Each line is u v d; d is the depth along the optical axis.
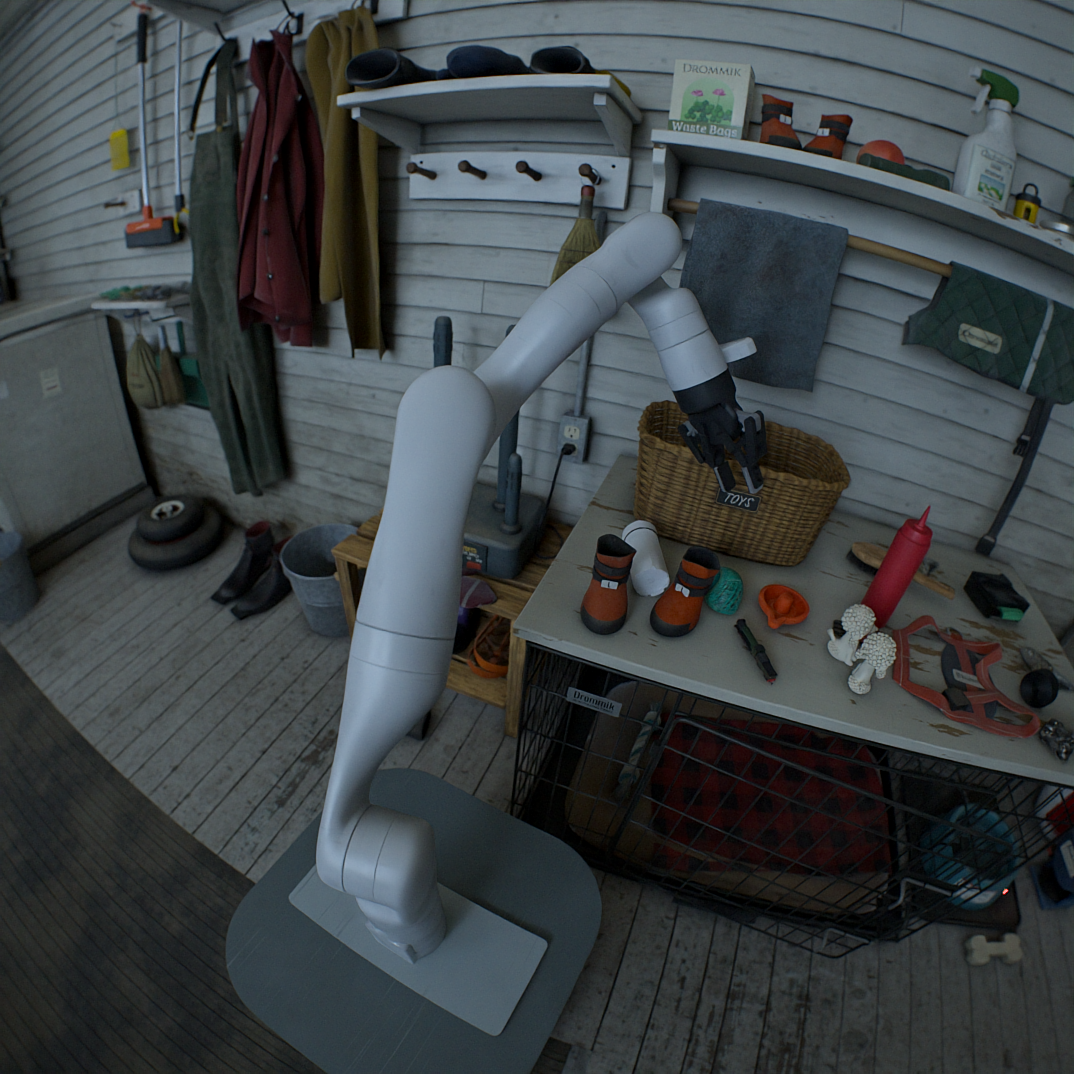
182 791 0.955
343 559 1.108
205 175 0.988
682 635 0.646
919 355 0.789
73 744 0.970
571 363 1.074
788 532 0.760
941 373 0.784
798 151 0.555
